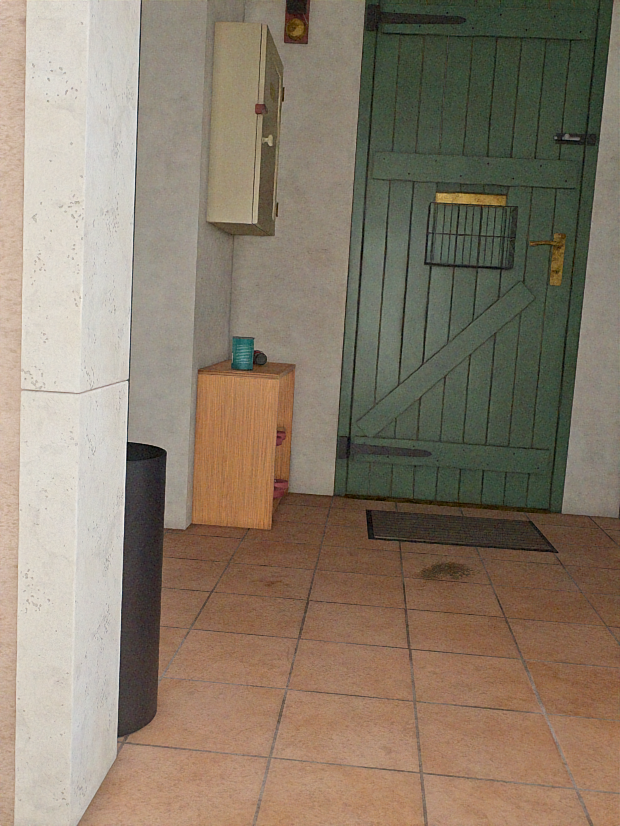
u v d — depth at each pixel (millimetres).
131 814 1198
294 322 3226
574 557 2639
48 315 1045
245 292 3228
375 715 1534
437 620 2027
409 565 2452
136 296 2608
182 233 2571
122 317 1209
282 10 3086
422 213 3139
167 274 2591
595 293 3118
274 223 3087
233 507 2749
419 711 1559
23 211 1039
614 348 3138
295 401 3264
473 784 1327
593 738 1497
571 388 3169
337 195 3153
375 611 2062
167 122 2533
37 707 1113
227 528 2732
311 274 3198
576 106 3046
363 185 3140
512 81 3054
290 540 2637
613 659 1855
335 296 3201
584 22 2993
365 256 3177
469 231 3133
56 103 1011
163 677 1635
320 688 1629
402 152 3117
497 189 3105
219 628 1896
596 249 3098
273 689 1612
